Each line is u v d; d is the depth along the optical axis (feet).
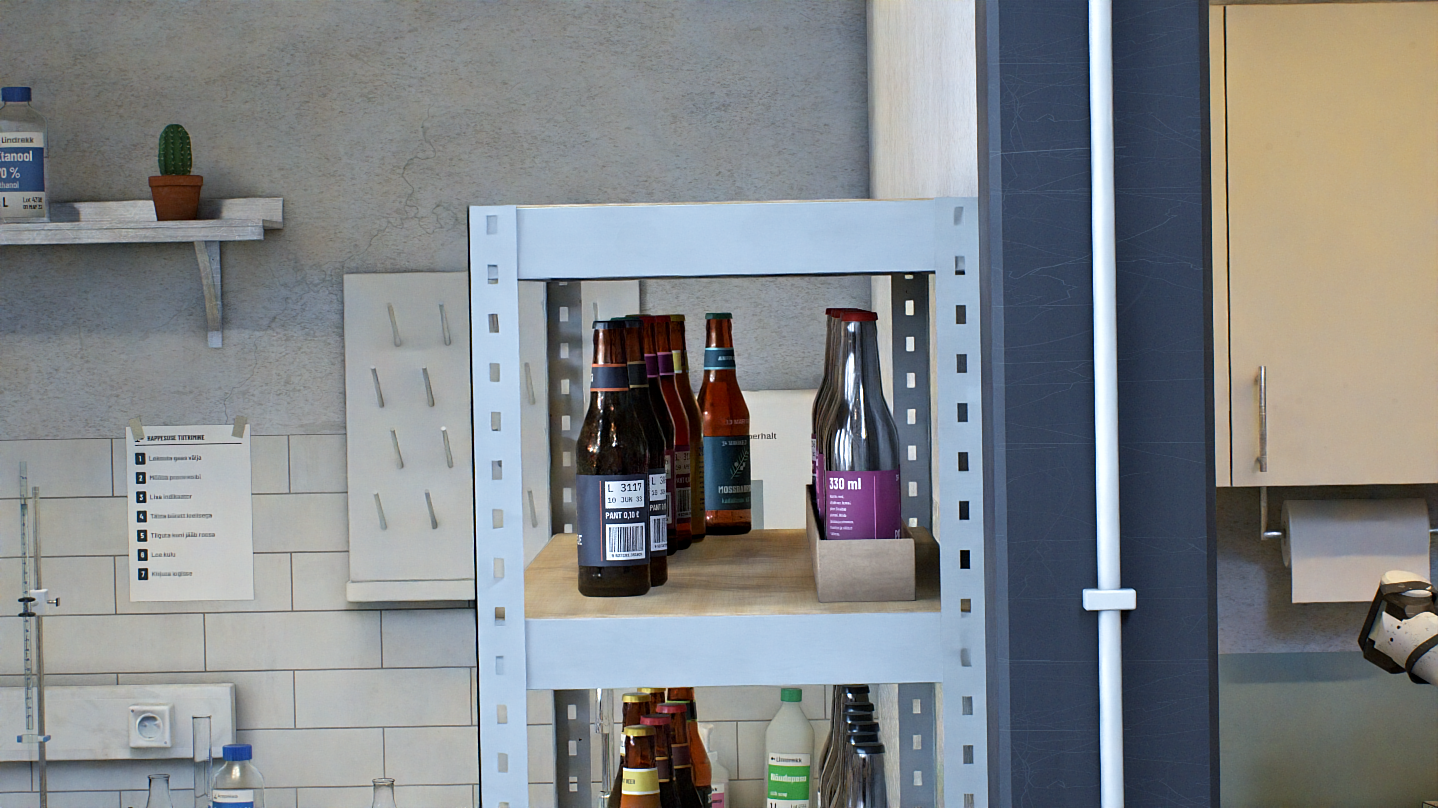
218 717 20.215
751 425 19.875
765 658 9.347
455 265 20.303
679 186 20.275
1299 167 19.144
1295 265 19.161
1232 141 19.143
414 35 20.263
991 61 8.548
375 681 20.384
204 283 20.104
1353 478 19.195
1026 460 8.561
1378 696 20.329
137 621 20.386
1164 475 8.559
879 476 9.656
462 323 20.260
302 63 20.274
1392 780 20.343
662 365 11.648
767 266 9.313
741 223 9.311
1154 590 8.568
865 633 9.342
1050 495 8.563
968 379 9.307
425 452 20.286
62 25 20.281
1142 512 8.562
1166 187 8.537
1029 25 8.527
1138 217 8.540
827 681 9.347
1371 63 19.122
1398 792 20.345
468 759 20.393
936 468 12.851
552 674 9.354
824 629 9.343
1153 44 8.526
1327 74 19.127
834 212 9.307
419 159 20.285
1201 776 8.581
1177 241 8.540
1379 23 19.115
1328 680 20.329
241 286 20.319
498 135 20.276
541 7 20.250
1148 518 8.563
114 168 20.304
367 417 20.283
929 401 12.466
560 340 12.590
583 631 9.349
